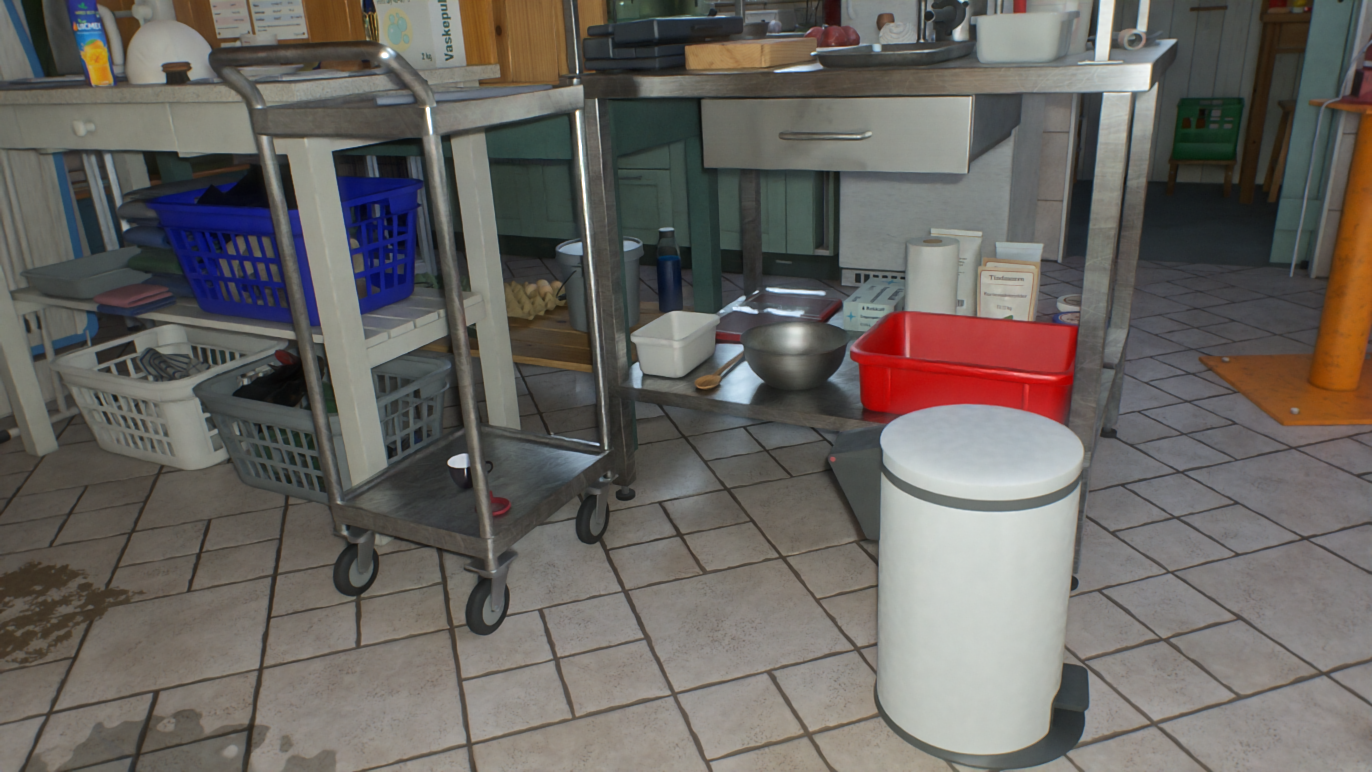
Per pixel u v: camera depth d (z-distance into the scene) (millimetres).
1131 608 1645
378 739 1431
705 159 1720
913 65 1552
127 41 2523
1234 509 1942
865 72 1530
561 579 1820
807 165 1637
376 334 1906
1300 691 1430
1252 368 2624
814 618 1663
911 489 1231
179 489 2271
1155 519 1921
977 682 1279
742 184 2491
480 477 1551
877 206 3438
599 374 1838
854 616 1662
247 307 2028
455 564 1890
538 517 1702
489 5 1998
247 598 1811
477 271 2160
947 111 1503
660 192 3883
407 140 2309
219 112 1770
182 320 2111
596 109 1803
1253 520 1898
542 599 1759
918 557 1256
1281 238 3598
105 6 2515
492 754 1390
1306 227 3538
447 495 1772
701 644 1609
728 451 2319
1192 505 1966
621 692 1504
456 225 4428
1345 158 3299
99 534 2079
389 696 1522
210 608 1785
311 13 2208
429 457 1935
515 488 1786
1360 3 3170
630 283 2500
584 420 2545
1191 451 2197
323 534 2030
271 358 2367
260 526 2077
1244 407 2416
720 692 1492
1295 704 1405
